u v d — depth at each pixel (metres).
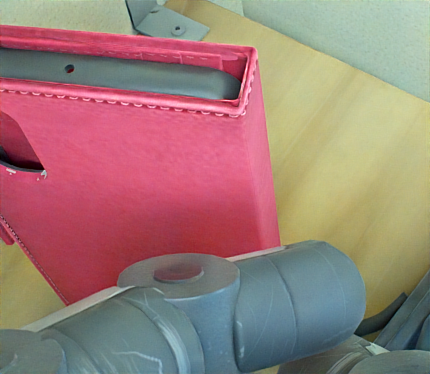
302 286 0.149
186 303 0.138
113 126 0.195
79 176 0.222
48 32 0.195
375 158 0.360
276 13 0.482
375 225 0.345
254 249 0.241
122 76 0.189
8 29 0.196
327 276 0.152
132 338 0.129
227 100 0.180
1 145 0.246
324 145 0.365
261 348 0.146
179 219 0.233
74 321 0.129
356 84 0.378
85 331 0.127
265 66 0.388
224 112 0.180
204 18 0.406
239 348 0.145
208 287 0.141
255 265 0.151
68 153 0.212
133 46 0.191
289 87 0.381
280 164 0.363
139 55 0.191
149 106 0.184
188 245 0.249
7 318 0.343
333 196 0.353
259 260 0.152
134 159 0.207
